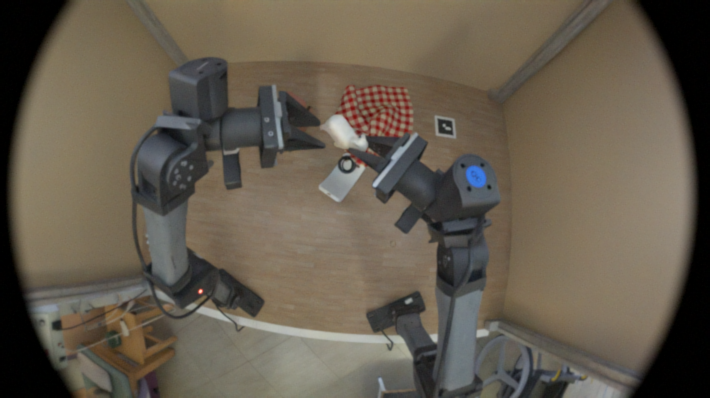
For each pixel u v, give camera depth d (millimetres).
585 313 362
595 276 364
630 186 291
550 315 488
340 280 728
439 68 811
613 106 326
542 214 620
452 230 276
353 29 673
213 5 526
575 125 475
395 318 581
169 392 1162
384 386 1317
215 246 723
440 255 320
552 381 695
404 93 848
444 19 569
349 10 591
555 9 378
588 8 295
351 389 1304
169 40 625
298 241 742
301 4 568
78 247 379
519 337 557
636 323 206
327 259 738
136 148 196
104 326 1031
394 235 760
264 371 1295
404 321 545
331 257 739
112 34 372
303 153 791
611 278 312
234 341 1322
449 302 277
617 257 308
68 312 476
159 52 623
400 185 341
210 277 378
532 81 658
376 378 1328
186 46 698
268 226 745
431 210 329
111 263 520
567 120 507
